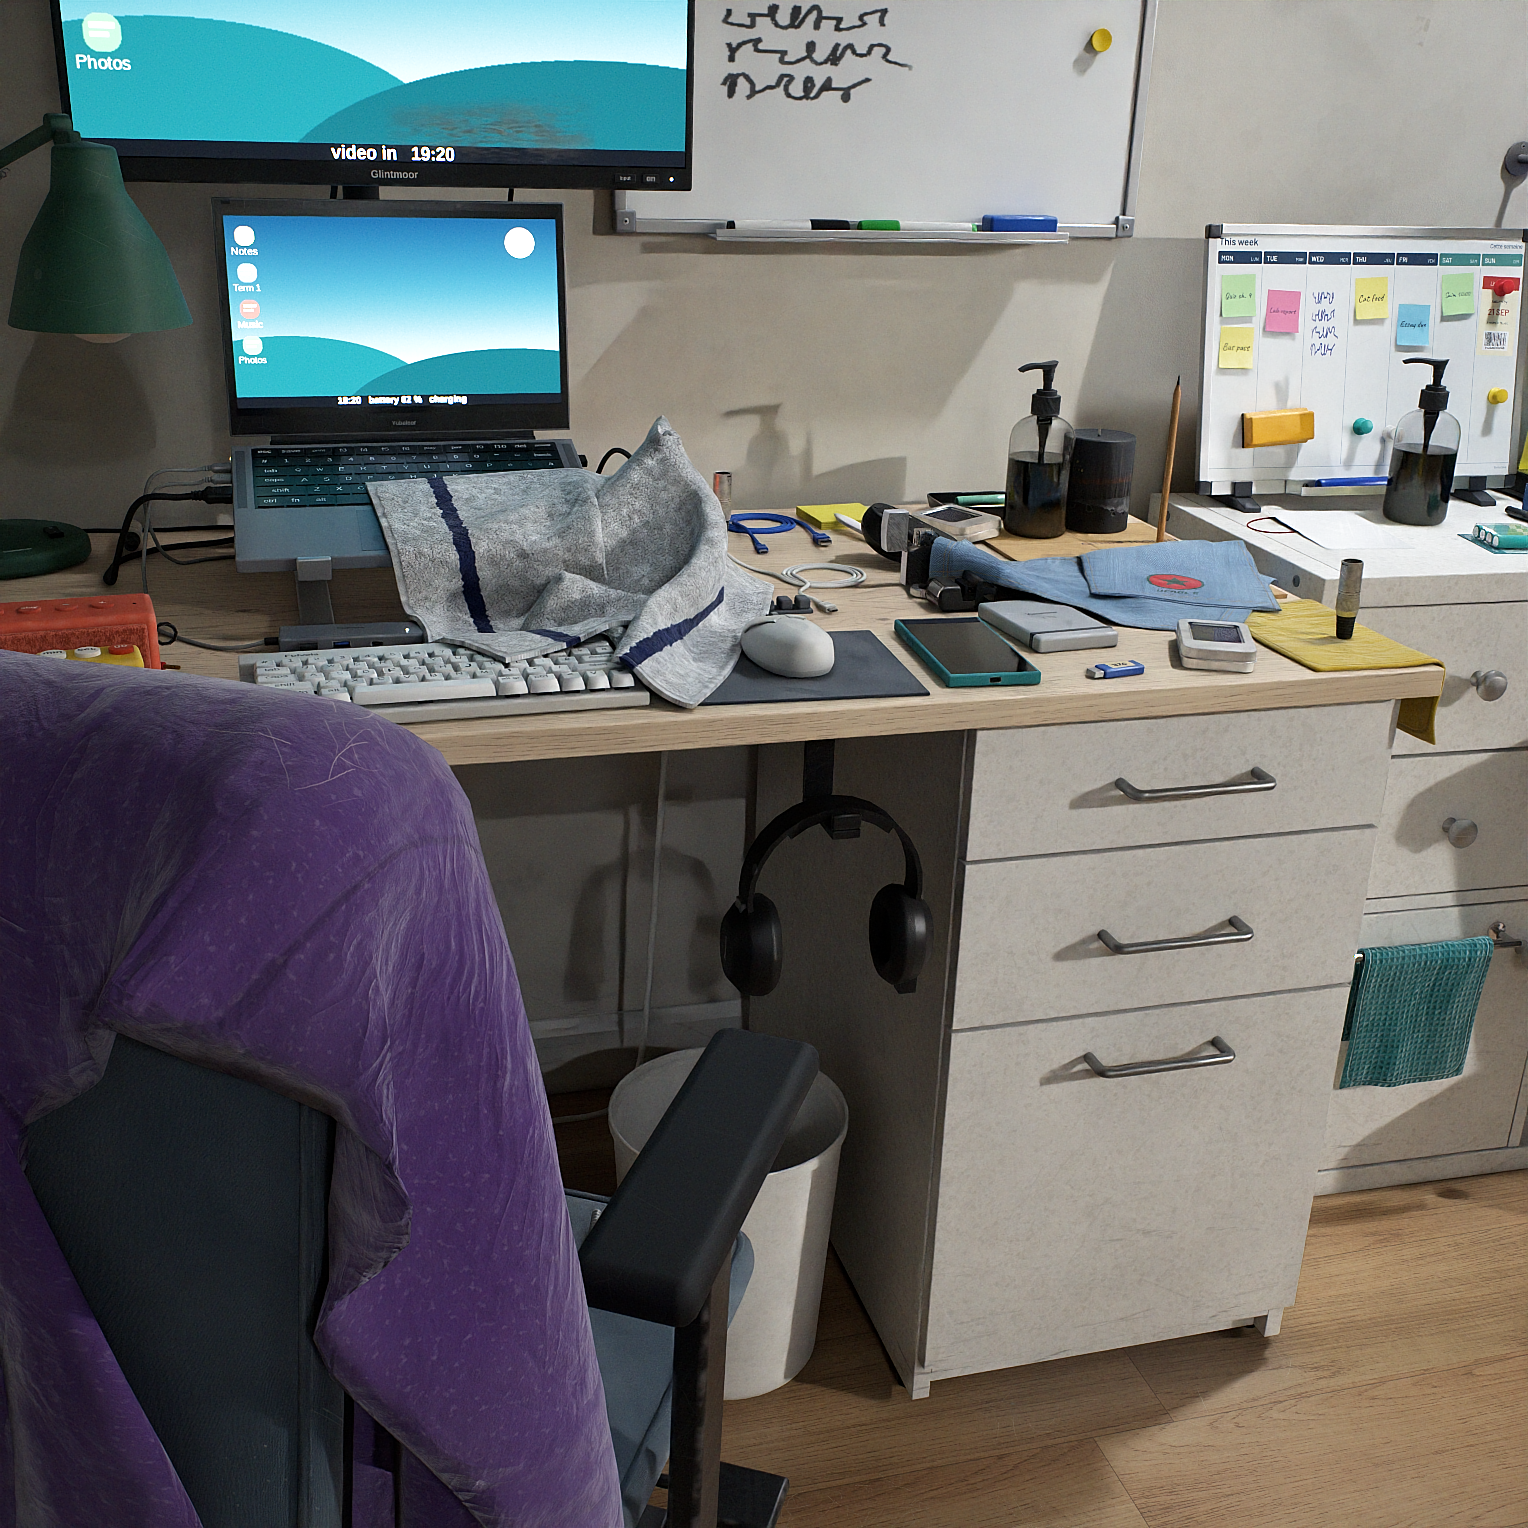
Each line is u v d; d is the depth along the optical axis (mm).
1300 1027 1588
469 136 1517
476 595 1468
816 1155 1725
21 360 1700
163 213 1687
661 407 1891
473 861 610
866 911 1675
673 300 1853
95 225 1238
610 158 1556
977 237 1861
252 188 1701
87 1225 621
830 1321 1770
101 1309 627
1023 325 1971
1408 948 1853
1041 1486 1567
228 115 1459
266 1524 633
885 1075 1655
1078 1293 1633
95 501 1767
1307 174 1998
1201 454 1967
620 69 1531
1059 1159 1567
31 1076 588
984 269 1934
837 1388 1678
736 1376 1644
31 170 1643
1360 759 1496
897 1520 1525
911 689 1349
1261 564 1816
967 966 1462
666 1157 867
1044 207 1915
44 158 1643
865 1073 1714
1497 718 1816
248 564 1410
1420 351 2010
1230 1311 1697
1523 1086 2019
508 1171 625
